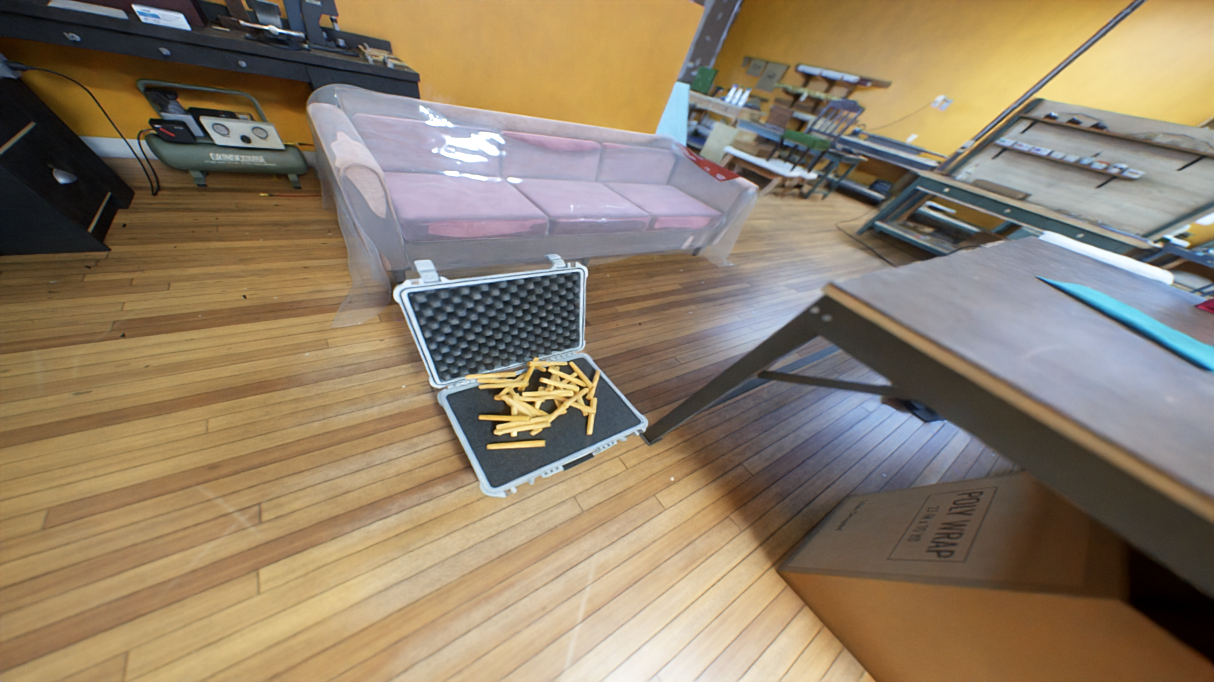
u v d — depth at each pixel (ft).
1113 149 8.912
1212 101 11.064
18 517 2.209
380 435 3.122
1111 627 1.383
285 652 2.018
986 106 14.767
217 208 5.260
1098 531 1.673
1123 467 1.094
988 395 1.309
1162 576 2.119
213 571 2.212
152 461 2.596
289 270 4.543
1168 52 11.353
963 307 1.733
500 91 7.427
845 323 1.637
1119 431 1.138
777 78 20.639
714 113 24.751
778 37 20.011
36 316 3.284
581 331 3.675
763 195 14.198
